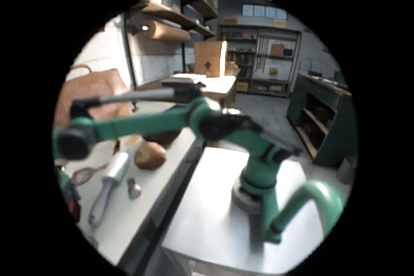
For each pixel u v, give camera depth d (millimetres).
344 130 1250
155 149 411
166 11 971
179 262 386
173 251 312
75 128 157
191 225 365
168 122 221
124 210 299
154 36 1007
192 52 2162
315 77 1836
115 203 313
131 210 301
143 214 295
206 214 393
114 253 218
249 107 3276
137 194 324
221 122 194
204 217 385
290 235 332
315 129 1921
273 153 298
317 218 364
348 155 1302
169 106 907
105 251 216
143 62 1159
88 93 431
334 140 1344
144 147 409
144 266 749
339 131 1276
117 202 315
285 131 2285
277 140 238
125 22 829
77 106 180
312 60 3585
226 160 596
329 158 1472
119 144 497
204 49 1328
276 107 3339
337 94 1174
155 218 395
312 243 302
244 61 4197
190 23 1458
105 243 231
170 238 333
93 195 325
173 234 342
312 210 389
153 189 355
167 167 425
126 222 276
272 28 3328
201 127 193
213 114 188
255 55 3683
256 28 3592
